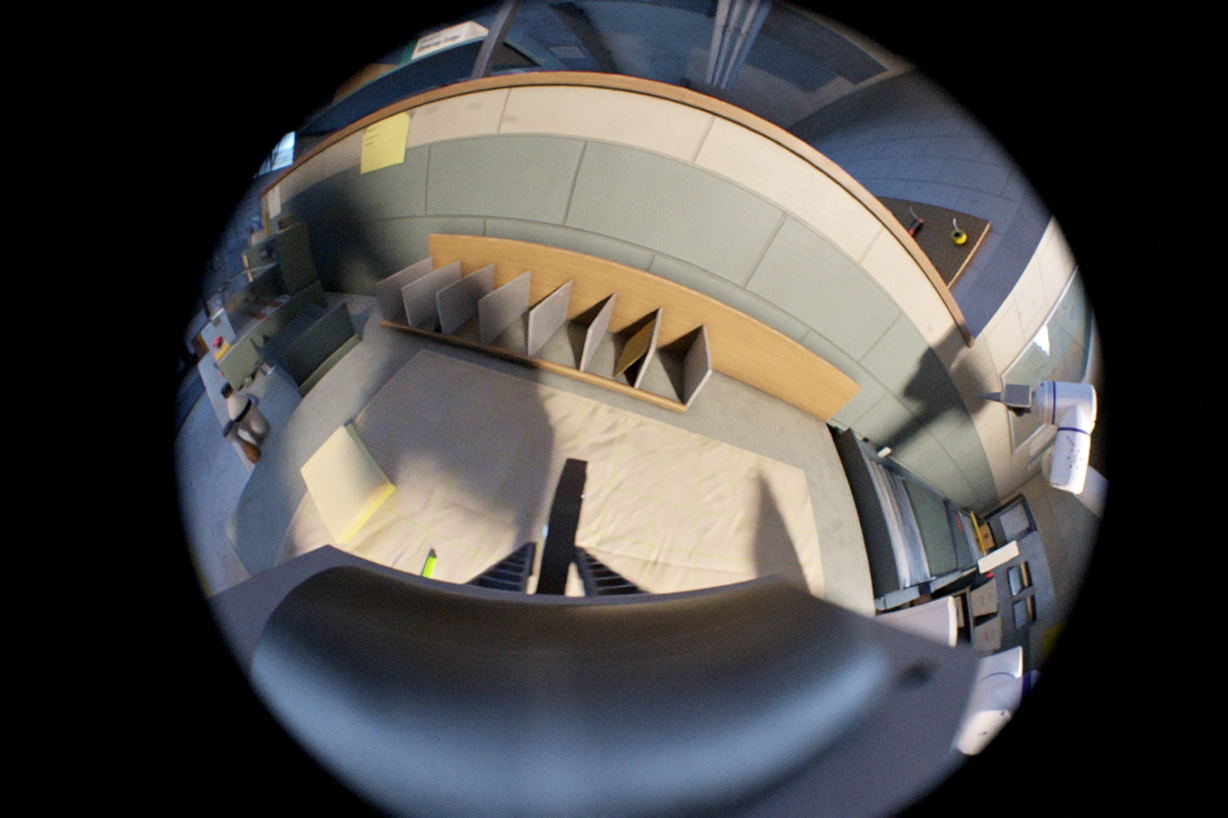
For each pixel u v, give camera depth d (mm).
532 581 227
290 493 130
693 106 182
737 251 402
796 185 266
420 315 376
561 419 366
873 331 446
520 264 431
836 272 375
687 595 58
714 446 433
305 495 145
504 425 328
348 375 263
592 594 81
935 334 374
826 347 519
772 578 69
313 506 146
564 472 182
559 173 306
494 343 419
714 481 386
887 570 338
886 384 545
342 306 267
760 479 421
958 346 358
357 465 188
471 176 283
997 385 352
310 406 200
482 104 145
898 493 630
